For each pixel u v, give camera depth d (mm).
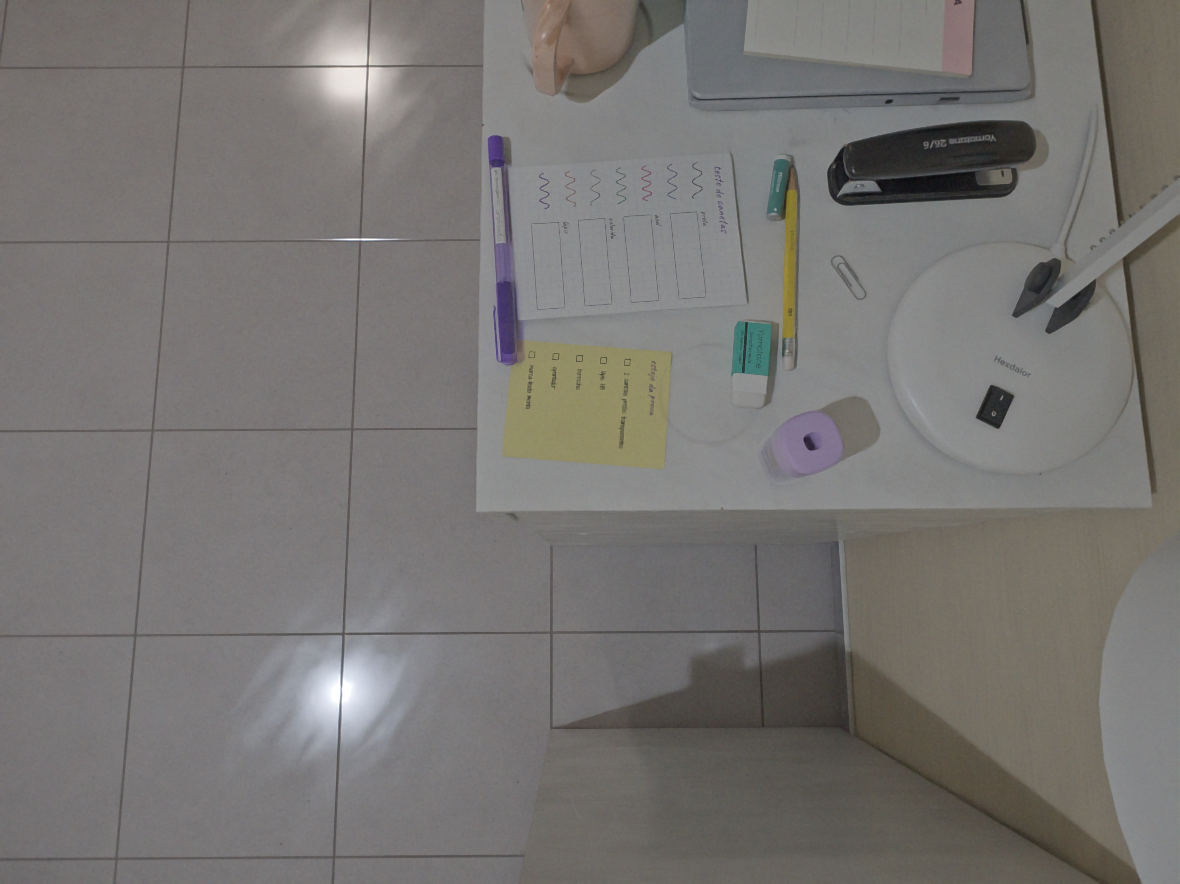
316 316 1318
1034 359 500
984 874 617
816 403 518
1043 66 558
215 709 1215
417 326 1315
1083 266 460
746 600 1243
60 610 1239
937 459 512
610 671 1225
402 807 1192
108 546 1255
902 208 541
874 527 792
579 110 552
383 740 1208
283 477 1274
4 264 1332
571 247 532
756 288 531
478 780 1199
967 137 498
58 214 1346
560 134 549
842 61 532
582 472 511
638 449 513
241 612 1239
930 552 910
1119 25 585
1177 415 530
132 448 1281
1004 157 497
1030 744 708
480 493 508
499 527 1261
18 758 1203
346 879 1176
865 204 540
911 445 514
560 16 472
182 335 1312
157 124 1374
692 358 523
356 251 1336
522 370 521
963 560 831
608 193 538
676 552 1255
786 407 518
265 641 1232
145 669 1225
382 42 1400
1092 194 543
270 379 1300
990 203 541
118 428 1286
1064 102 554
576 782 895
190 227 1343
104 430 1287
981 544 793
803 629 1236
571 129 550
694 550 1256
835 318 528
